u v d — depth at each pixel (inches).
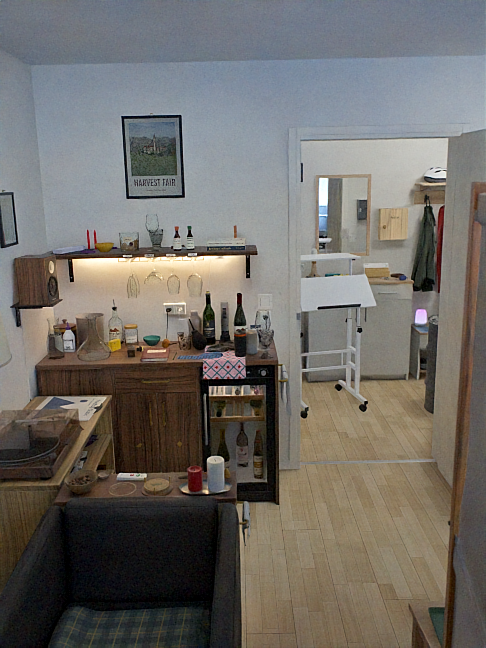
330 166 217.18
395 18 100.92
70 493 88.81
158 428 133.85
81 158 138.52
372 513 134.56
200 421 134.14
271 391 132.98
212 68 134.35
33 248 133.26
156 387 131.44
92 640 74.90
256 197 140.74
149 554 83.02
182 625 76.95
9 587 68.84
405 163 217.11
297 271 144.16
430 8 95.34
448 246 145.27
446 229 146.40
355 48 123.79
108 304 146.24
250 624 101.82
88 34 107.22
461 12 98.10
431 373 188.39
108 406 129.65
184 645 73.60
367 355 218.44
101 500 83.90
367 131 137.05
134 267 144.25
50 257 119.74
